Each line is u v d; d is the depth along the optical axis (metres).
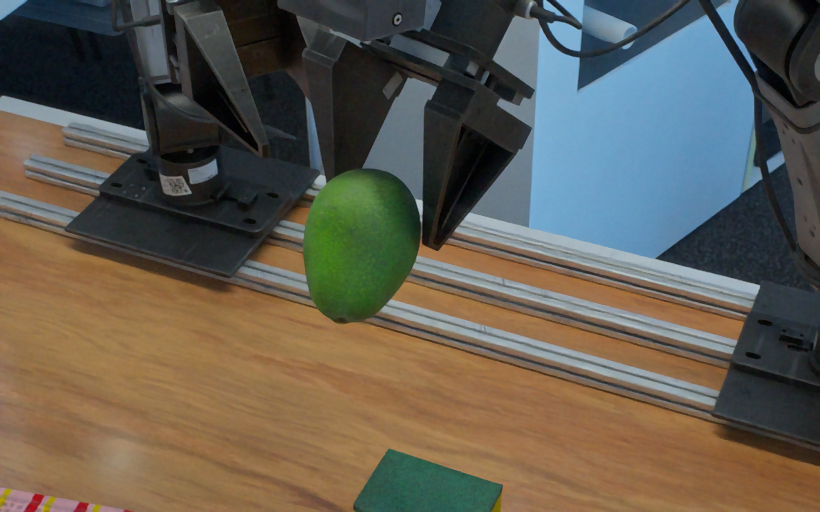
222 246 1.313
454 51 0.724
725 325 1.251
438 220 0.762
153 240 1.322
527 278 1.309
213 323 1.263
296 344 1.239
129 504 1.090
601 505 1.083
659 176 2.482
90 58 3.307
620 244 2.491
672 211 2.587
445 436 1.145
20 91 3.189
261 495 1.096
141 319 1.269
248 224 1.323
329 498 1.092
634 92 2.278
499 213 2.267
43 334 1.254
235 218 1.331
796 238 2.706
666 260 2.656
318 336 1.247
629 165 2.380
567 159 2.218
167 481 1.109
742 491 1.092
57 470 1.120
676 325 1.222
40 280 1.317
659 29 2.710
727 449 1.129
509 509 1.081
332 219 0.759
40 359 1.227
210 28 0.827
